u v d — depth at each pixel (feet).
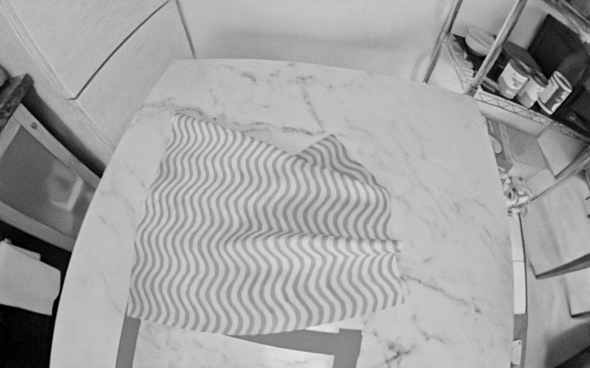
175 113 1.291
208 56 3.550
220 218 0.994
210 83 1.399
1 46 0.943
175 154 1.151
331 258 0.888
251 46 3.301
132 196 1.049
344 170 1.092
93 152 2.495
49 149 1.727
